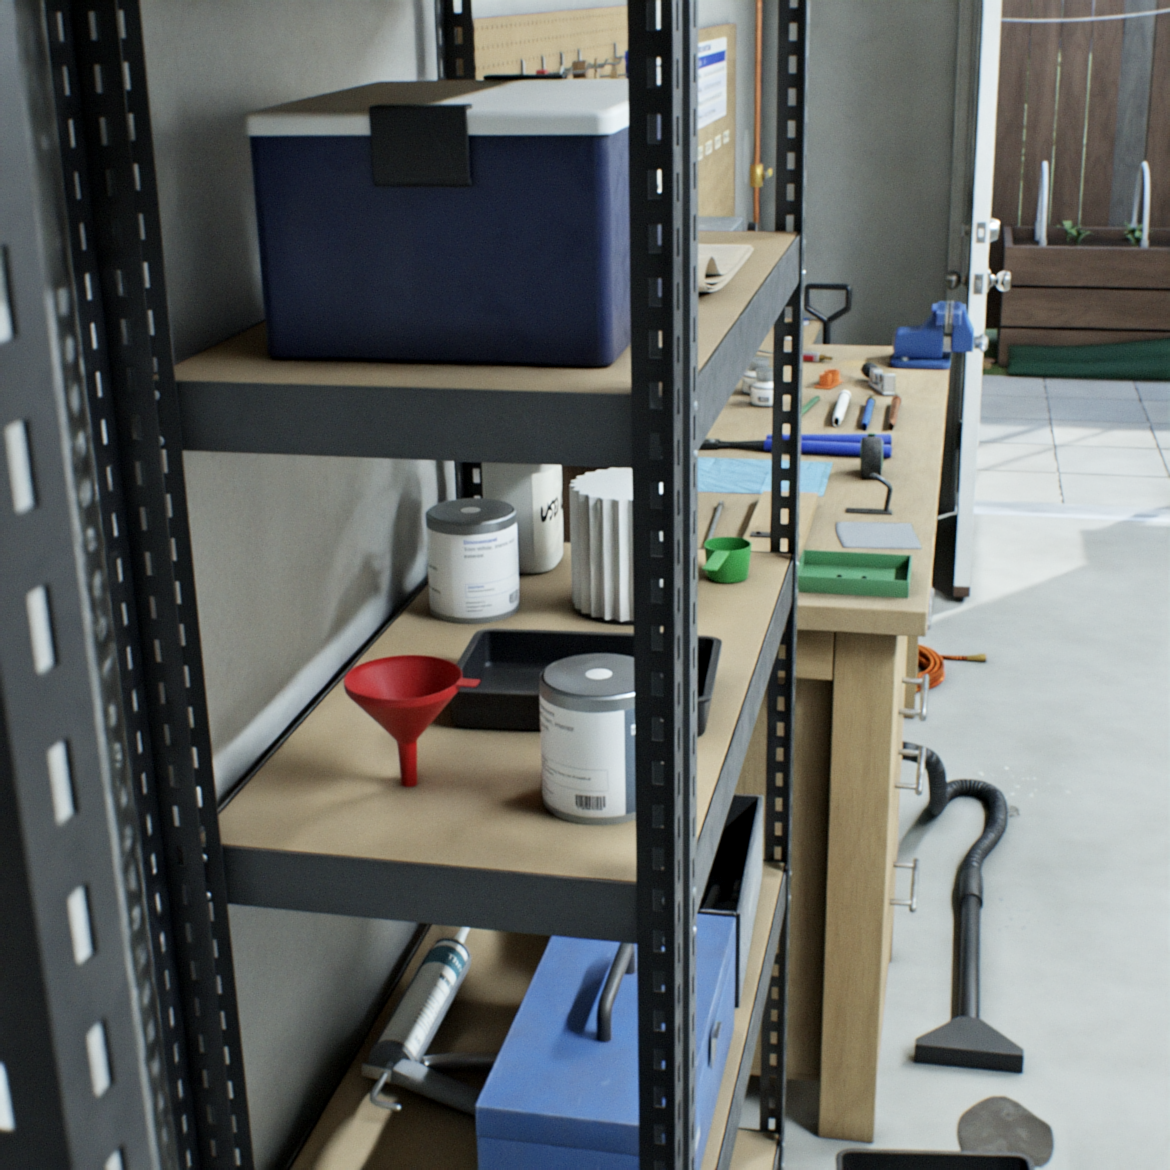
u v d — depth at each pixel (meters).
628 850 1.508
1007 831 3.684
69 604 0.400
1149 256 7.736
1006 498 6.022
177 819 1.570
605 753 1.531
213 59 1.558
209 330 1.582
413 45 2.109
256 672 1.733
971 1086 2.838
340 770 1.672
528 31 2.541
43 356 0.382
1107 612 4.932
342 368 1.423
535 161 1.353
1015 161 8.457
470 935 2.254
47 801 0.394
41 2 1.265
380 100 1.469
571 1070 1.717
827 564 2.541
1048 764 3.992
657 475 1.286
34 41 1.259
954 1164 2.564
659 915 1.408
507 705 1.741
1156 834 3.656
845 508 2.821
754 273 1.843
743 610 2.075
